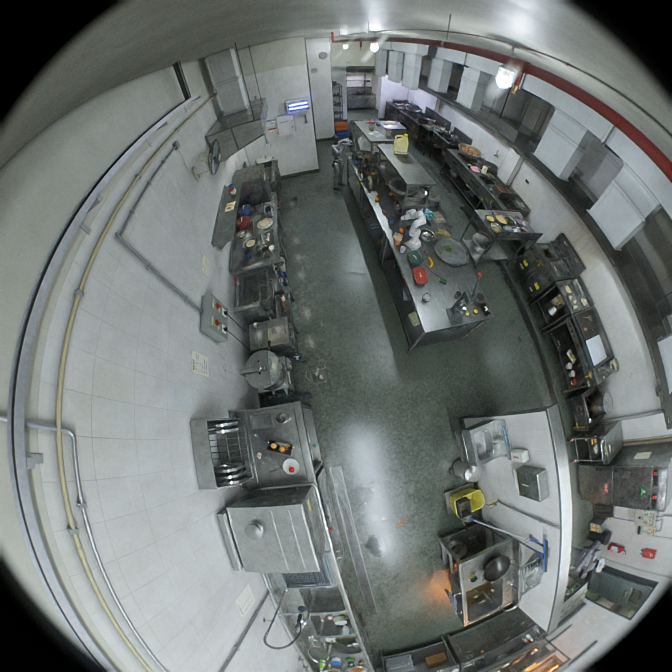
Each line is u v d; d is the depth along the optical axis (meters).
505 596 1.235
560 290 2.657
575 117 0.859
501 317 3.433
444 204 4.420
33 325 0.286
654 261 1.096
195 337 1.751
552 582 0.773
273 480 1.963
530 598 0.930
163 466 0.996
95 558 0.275
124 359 0.915
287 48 1.887
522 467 1.566
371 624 1.771
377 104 6.642
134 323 1.036
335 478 2.787
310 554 1.237
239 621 0.769
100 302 0.767
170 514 0.873
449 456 2.744
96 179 0.570
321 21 0.707
